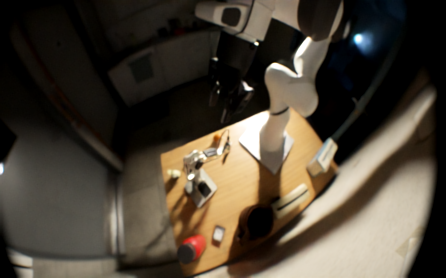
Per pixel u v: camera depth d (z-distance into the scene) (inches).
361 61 108.24
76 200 25.03
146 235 40.19
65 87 27.39
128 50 68.97
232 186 22.96
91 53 43.19
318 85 85.17
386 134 7.62
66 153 25.60
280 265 8.16
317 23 4.27
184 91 88.89
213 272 14.67
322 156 19.03
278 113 18.89
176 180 24.50
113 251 32.21
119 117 73.01
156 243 38.62
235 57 7.19
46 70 15.39
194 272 15.07
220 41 7.29
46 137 17.51
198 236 16.17
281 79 15.66
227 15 4.81
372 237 2.35
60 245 12.43
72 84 31.59
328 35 4.53
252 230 17.89
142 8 54.34
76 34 31.13
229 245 17.28
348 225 5.30
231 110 9.54
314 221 11.52
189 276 15.85
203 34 68.39
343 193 10.55
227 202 21.41
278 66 16.39
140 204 47.51
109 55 61.09
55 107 20.25
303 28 5.41
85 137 34.42
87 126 35.48
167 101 84.26
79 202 26.09
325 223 8.86
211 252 16.87
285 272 6.67
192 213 20.78
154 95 83.85
